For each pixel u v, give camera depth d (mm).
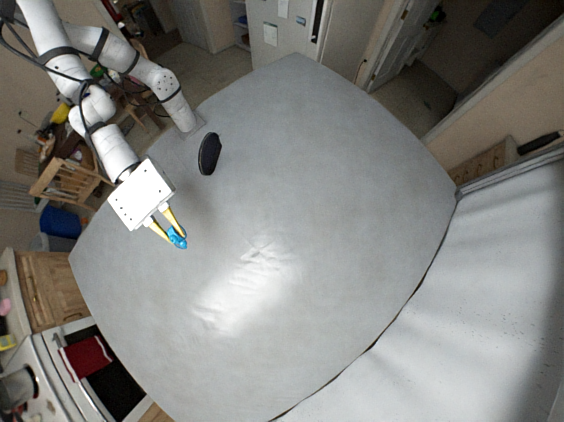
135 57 311
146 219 300
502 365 123
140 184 270
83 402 304
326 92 780
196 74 1819
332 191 654
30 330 319
